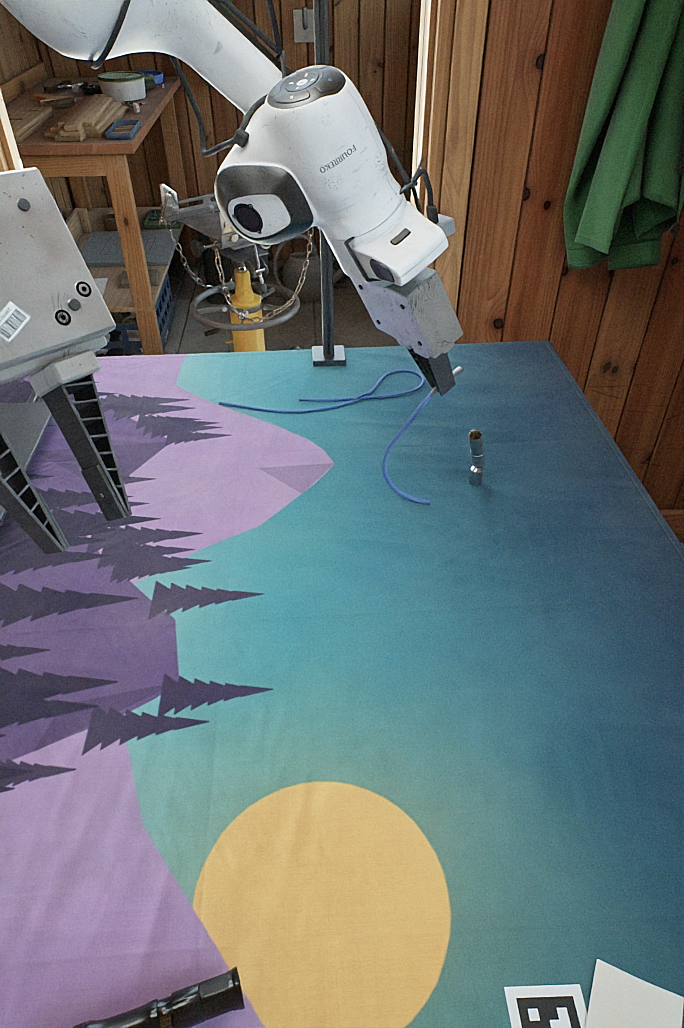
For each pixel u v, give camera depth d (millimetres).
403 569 879
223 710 724
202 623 814
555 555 896
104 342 394
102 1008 528
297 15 3212
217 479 1028
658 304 1621
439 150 1392
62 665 771
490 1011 524
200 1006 507
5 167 1383
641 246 1415
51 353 373
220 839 622
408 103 3455
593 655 773
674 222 1405
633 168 1259
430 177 1422
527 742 692
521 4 1253
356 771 670
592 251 1453
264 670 762
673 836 621
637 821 631
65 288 367
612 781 660
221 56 705
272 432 1122
